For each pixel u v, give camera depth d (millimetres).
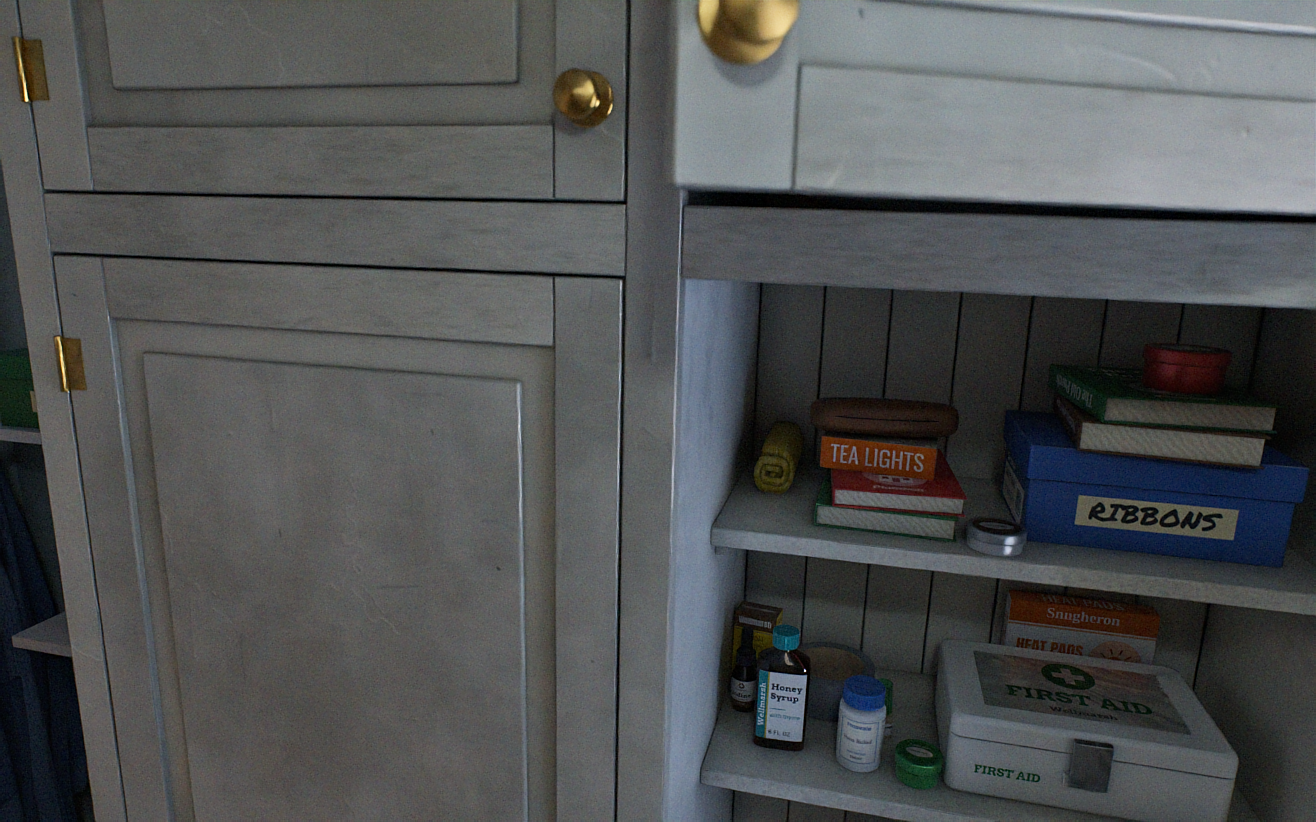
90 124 672
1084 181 371
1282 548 760
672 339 584
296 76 615
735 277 564
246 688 751
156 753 794
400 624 694
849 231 540
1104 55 366
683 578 720
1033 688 900
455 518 659
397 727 717
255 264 656
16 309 1365
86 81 665
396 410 652
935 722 988
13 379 1152
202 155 646
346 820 754
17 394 1156
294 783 761
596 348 599
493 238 601
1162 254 498
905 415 868
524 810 703
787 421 1074
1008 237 517
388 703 714
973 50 356
